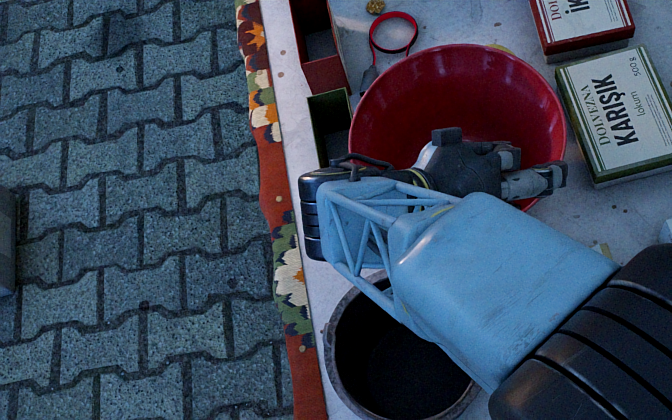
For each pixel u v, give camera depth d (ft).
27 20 8.213
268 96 4.279
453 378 3.483
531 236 1.322
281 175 4.068
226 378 6.258
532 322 1.191
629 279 1.091
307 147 4.115
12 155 7.558
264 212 4.100
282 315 3.777
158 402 6.286
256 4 4.551
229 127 7.206
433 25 4.272
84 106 7.621
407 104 3.800
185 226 6.879
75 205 7.184
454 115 3.895
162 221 6.943
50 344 6.673
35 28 8.153
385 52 4.230
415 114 3.853
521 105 3.671
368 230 1.858
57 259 6.997
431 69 3.706
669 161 3.567
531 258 1.286
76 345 6.622
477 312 1.270
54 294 6.856
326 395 3.577
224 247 6.741
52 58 7.941
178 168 7.145
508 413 1.044
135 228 6.967
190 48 7.659
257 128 4.212
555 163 2.939
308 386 3.599
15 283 6.989
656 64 3.927
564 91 3.771
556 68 3.827
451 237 1.434
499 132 3.849
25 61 7.993
